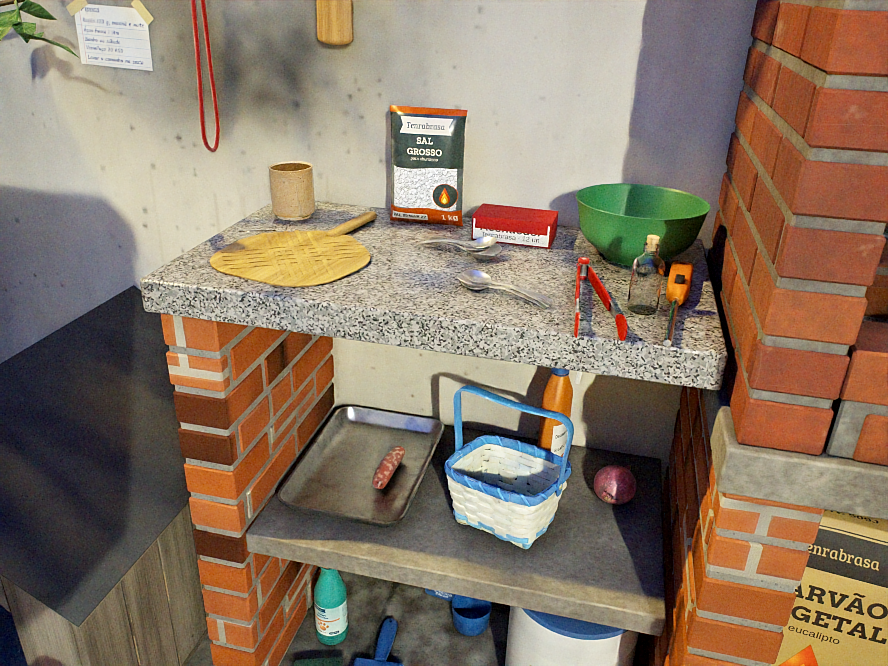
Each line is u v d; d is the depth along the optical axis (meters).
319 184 1.385
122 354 1.372
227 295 0.997
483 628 1.544
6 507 1.045
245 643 1.325
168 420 1.321
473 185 1.315
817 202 0.696
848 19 0.630
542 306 0.969
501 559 1.185
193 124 1.396
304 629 1.548
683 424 1.291
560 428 1.334
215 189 1.443
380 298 0.984
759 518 0.852
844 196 0.688
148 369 1.381
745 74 1.114
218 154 1.410
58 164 1.505
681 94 1.172
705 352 0.870
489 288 1.027
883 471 0.783
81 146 1.475
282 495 1.277
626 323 0.872
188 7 1.305
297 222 1.273
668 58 1.155
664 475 1.468
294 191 1.251
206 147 1.346
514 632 1.330
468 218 1.323
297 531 1.231
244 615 1.293
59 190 1.531
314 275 1.042
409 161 1.225
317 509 1.237
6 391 1.179
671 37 1.141
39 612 1.079
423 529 1.244
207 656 1.480
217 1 1.288
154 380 1.370
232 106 1.362
